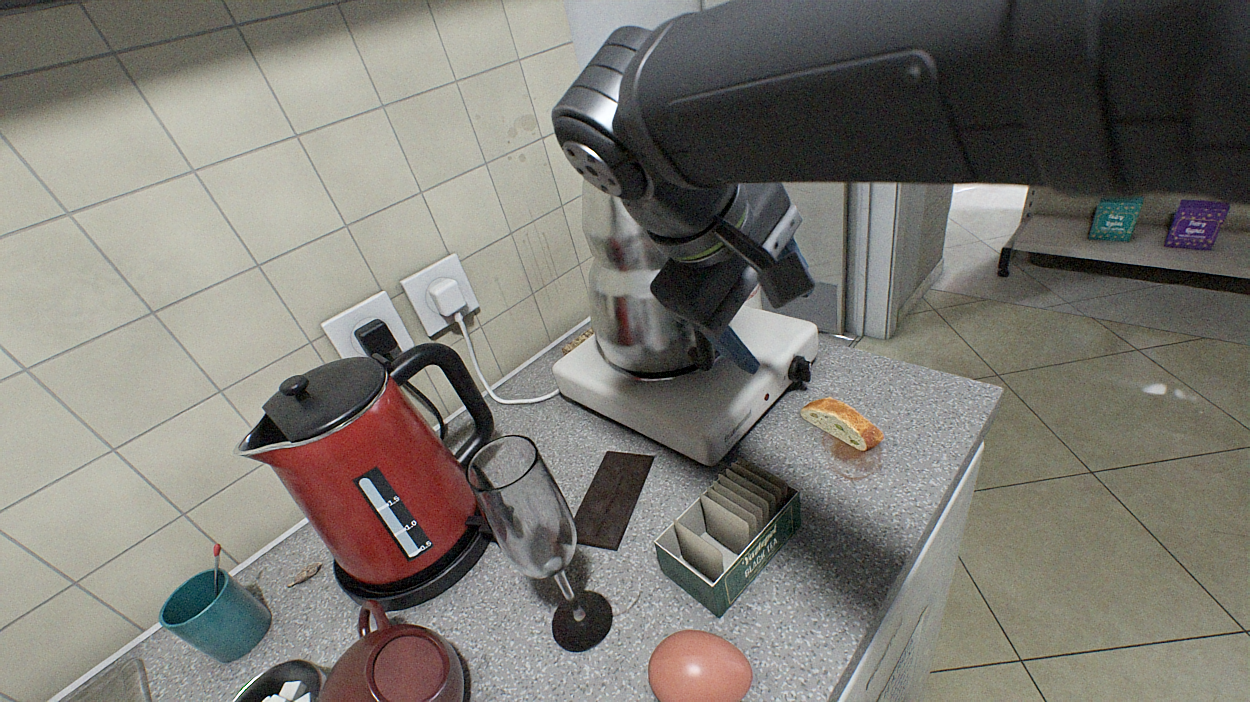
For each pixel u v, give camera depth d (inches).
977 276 92.47
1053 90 4.54
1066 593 50.03
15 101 16.81
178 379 21.73
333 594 23.15
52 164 17.72
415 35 24.34
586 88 11.09
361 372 19.96
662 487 23.99
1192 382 65.74
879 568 19.00
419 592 21.43
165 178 19.77
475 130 27.57
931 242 87.18
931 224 84.62
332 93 22.71
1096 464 59.77
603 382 26.57
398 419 19.97
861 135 6.52
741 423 23.88
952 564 29.37
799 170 7.93
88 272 19.03
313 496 19.15
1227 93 3.62
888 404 25.07
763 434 25.24
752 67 7.10
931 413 24.10
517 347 33.39
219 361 22.55
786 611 18.50
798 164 7.81
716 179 9.73
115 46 17.97
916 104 5.62
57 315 18.79
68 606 21.28
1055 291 84.90
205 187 20.64
